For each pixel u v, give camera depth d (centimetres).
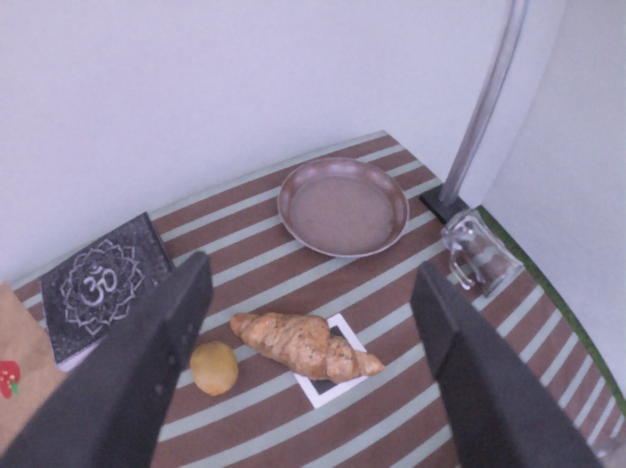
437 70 60.4
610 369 87.2
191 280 8.8
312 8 38.0
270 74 43.8
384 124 65.8
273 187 46.7
